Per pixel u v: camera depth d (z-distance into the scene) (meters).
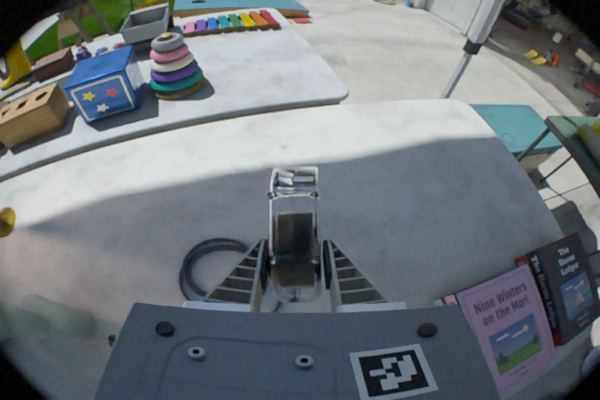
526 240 0.482
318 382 0.066
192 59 0.563
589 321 0.335
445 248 0.466
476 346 0.074
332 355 0.076
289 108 0.640
